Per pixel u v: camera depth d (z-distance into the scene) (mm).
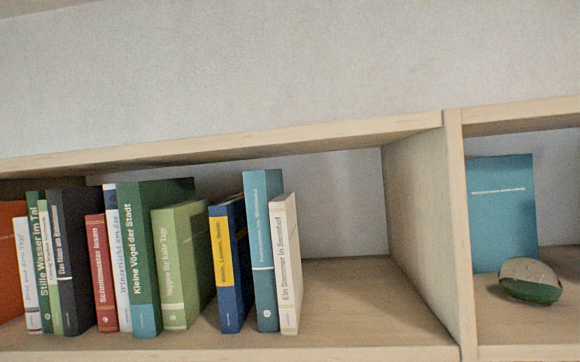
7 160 337
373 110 597
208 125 642
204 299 420
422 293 389
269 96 622
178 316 360
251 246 340
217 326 365
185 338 345
